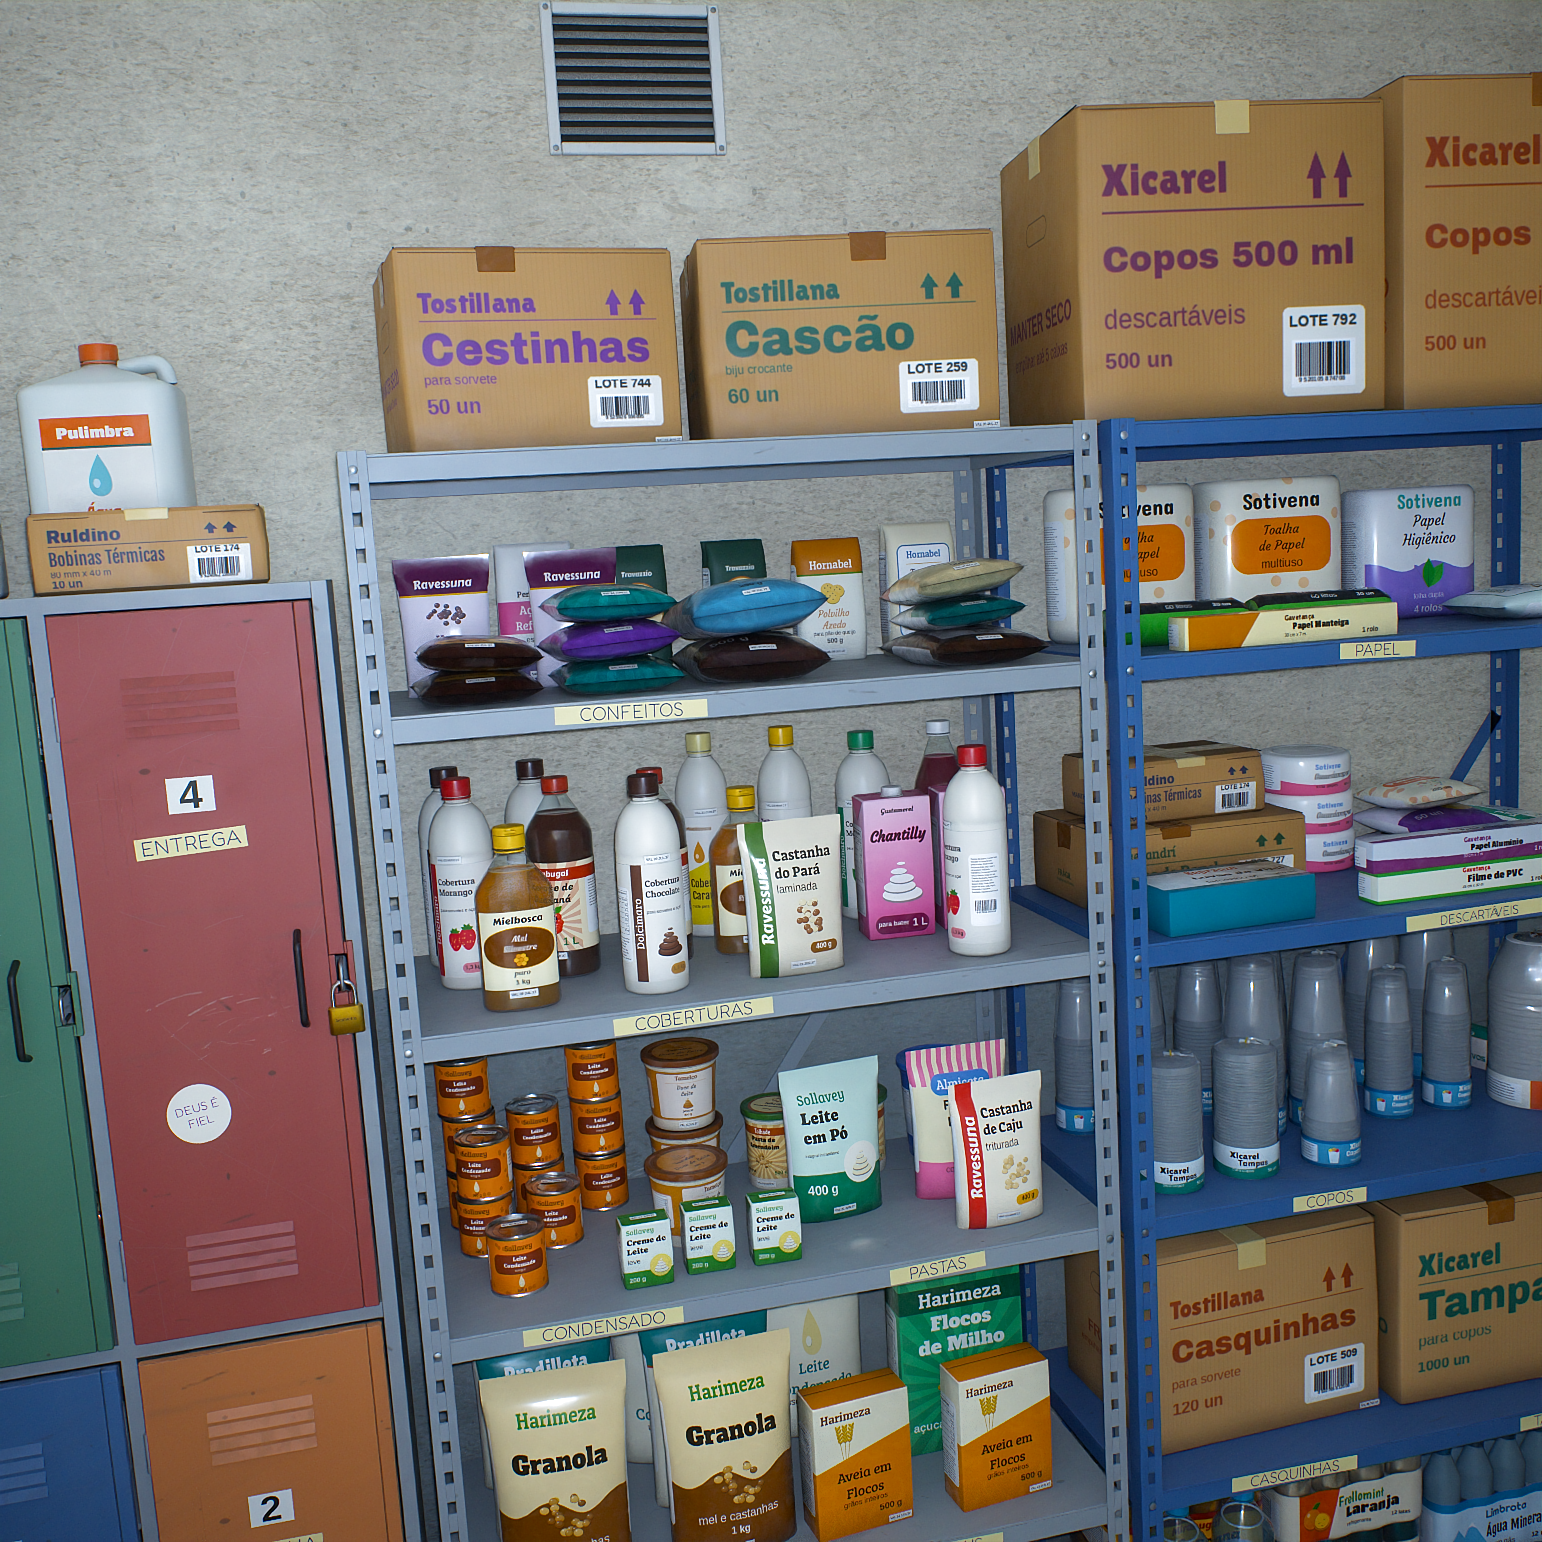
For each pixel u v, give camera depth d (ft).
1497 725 8.736
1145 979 6.848
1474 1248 7.741
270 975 5.988
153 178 6.787
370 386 7.109
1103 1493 7.213
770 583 6.468
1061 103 7.734
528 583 6.933
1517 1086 8.020
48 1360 6.007
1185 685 8.289
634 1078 7.814
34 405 6.218
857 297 6.463
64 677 5.680
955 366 6.553
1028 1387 7.167
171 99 6.766
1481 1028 8.641
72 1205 5.914
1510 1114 7.964
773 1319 7.740
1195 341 6.738
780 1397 6.943
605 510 7.435
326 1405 6.246
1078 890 7.562
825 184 7.499
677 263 7.375
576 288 6.232
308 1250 6.153
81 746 5.723
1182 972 8.187
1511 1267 7.803
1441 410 6.870
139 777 5.785
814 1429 6.893
